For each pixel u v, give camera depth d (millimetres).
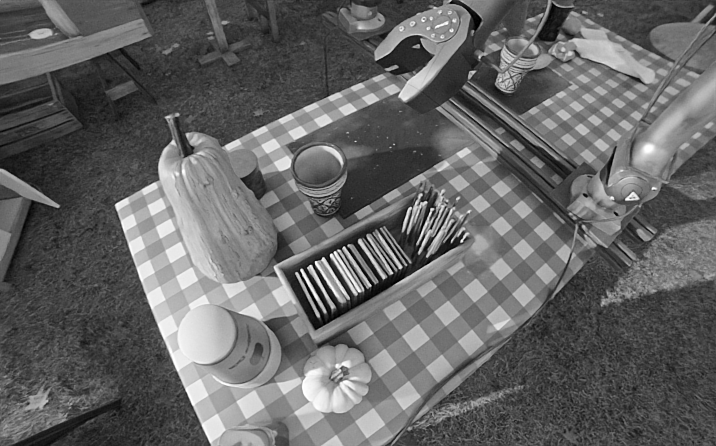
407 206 499
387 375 437
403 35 384
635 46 862
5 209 1515
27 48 1520
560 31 886
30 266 1429
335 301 445
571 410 1176
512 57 629
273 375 433
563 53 796
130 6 1476
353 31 766
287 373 435
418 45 404
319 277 465
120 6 1453
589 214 507
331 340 459
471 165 616
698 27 1407
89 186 1658
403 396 423
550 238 543
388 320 474
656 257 1503
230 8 2593
